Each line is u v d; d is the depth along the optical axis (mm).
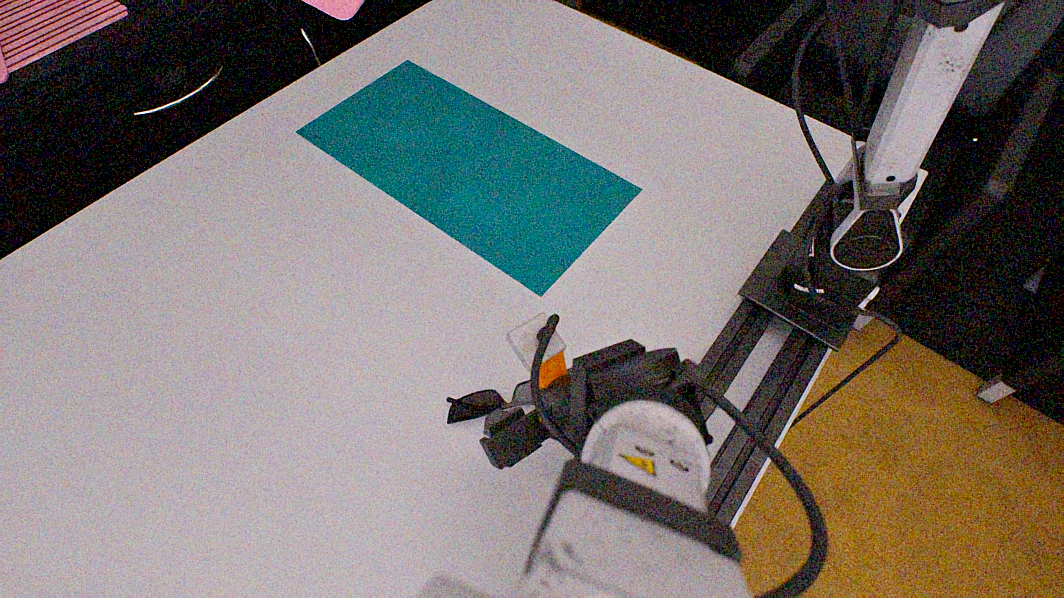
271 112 871
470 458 586
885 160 471
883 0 1431
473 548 539
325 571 524
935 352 1574
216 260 714
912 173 474
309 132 845
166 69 862
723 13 2062
